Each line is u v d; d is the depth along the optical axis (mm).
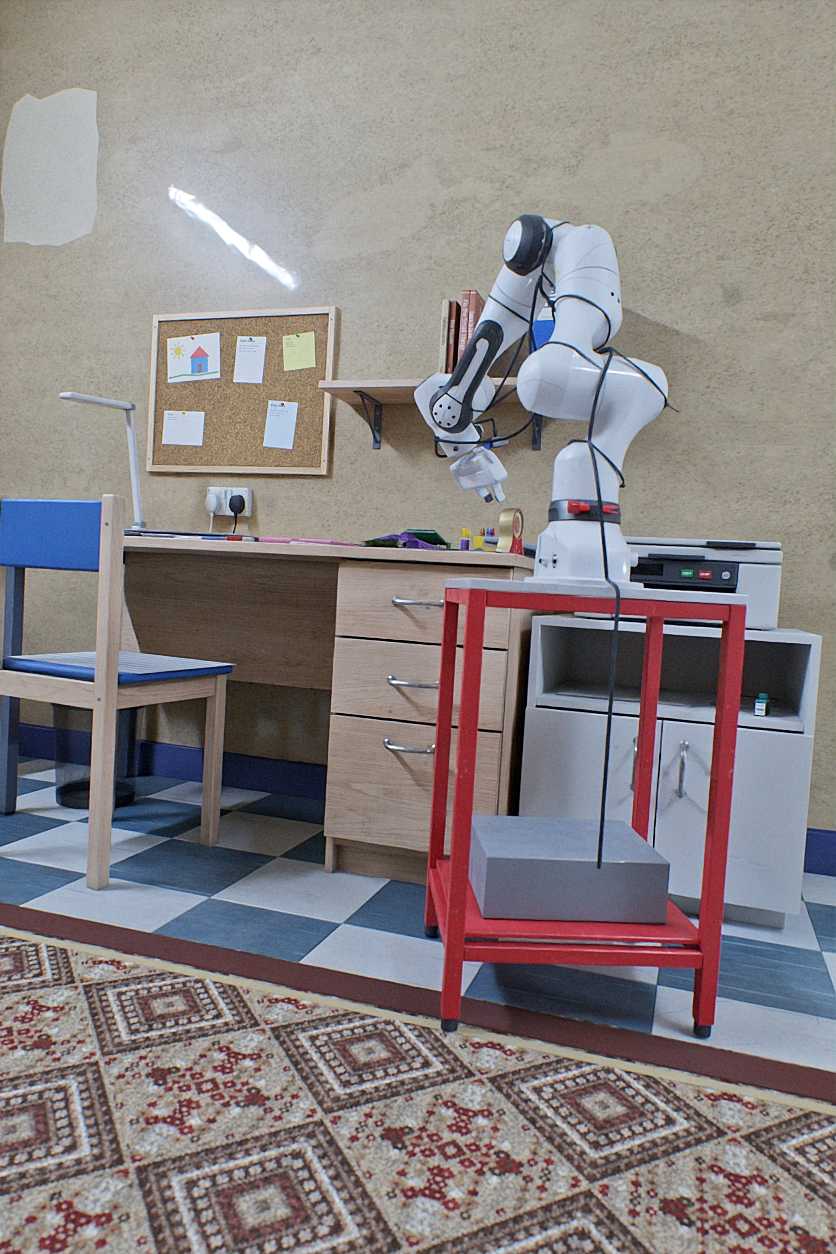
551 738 1872
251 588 2506
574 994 1439
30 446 2927
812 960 1637
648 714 1636
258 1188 934
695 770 1779
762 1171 1012
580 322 1402
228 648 2535
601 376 1373
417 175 2469
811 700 1724
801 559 2177
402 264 2490
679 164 2244
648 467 2289
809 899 1981
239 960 1480
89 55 2810
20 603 2250
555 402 1388
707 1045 1293
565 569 1338
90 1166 952
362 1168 976
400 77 2477
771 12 2165
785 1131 1092
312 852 2105
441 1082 1155
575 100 2323
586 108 2314
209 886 1834
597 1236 894
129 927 1600
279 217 2610
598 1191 961
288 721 2647
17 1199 896
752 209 2191
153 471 2758
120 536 1754
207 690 2054
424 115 2457
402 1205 921
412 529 2328
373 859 1958
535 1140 1044
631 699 1932
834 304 2137
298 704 2634
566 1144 1040
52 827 2179
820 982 1543
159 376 2745
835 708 2162
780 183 2169
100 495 2843
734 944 1692
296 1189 936
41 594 2930
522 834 1470
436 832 1620
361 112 2517
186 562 2572
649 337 2279
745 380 2207
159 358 2743
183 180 2712
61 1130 1010
